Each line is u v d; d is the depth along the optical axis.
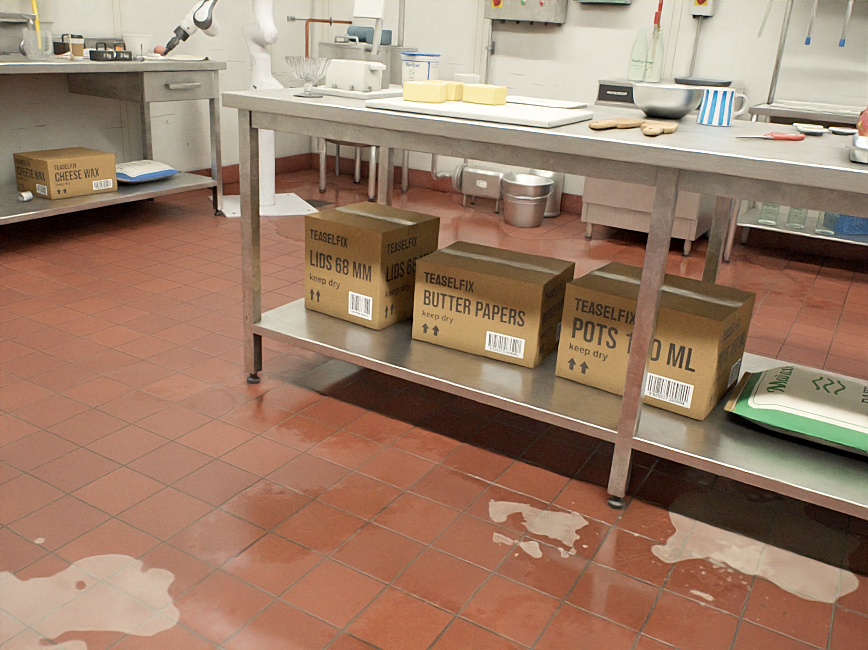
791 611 1.597
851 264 4.243
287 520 1.787
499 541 1.759
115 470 1.938
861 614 1.601
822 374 1.986
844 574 1.720
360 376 2.536
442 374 2.097
